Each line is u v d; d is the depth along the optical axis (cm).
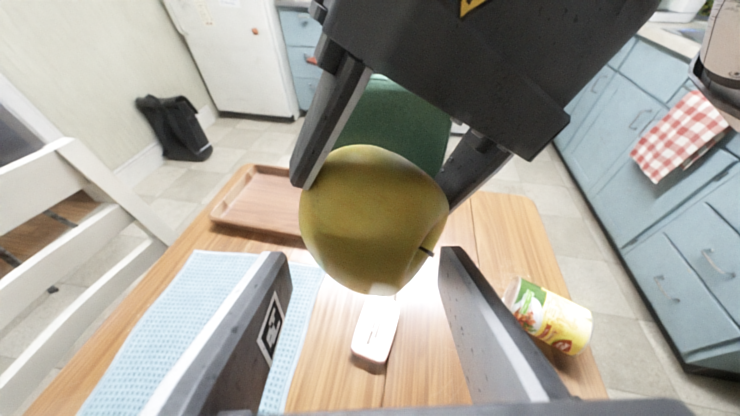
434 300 45.5
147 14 169.7
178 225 150.9
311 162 10.6
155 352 39.3
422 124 82.3
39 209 42.6
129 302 44.6
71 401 35.2
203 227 56.3
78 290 122.7
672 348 107.4
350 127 85.5
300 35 189.8
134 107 168.9
